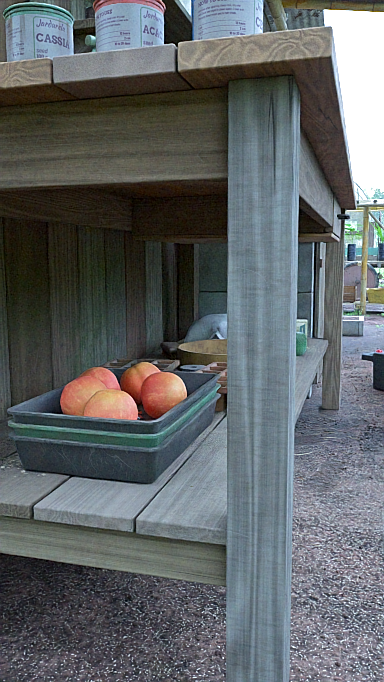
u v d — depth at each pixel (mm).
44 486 851
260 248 645
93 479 879
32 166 731
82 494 823
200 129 668
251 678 717
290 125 620
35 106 720
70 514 771
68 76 640
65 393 967
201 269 2630
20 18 682
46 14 684
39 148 726
